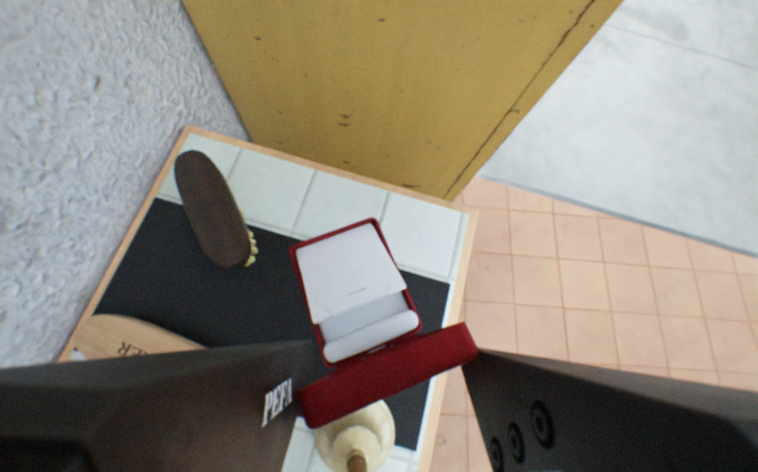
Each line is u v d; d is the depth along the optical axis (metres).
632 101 1.507
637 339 1.185
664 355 1.176
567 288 1.219
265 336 0.334
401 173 0.558
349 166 0.587
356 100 0.412
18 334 0.287
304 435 0.313
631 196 1.358
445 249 0.379
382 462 0.304
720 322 1.230
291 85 0.420
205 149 0.391
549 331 1.166
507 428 0.075
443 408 1.064
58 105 0.265
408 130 0.440
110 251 0.362
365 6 0.289
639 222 1.326
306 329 0.339
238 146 0.402
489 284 1.198
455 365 0.095
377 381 0.093
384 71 0.354
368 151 0.520
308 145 0.556
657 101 1.520
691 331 1.211
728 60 1.637
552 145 1.399
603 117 1.466
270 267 0.355
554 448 0.055
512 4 0.254
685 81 1.571
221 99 0.488
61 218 0.295
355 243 0.187
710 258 1.306
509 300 1.187
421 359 0.095
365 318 0.182
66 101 0.270
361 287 0.161
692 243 1.318
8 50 0.223
